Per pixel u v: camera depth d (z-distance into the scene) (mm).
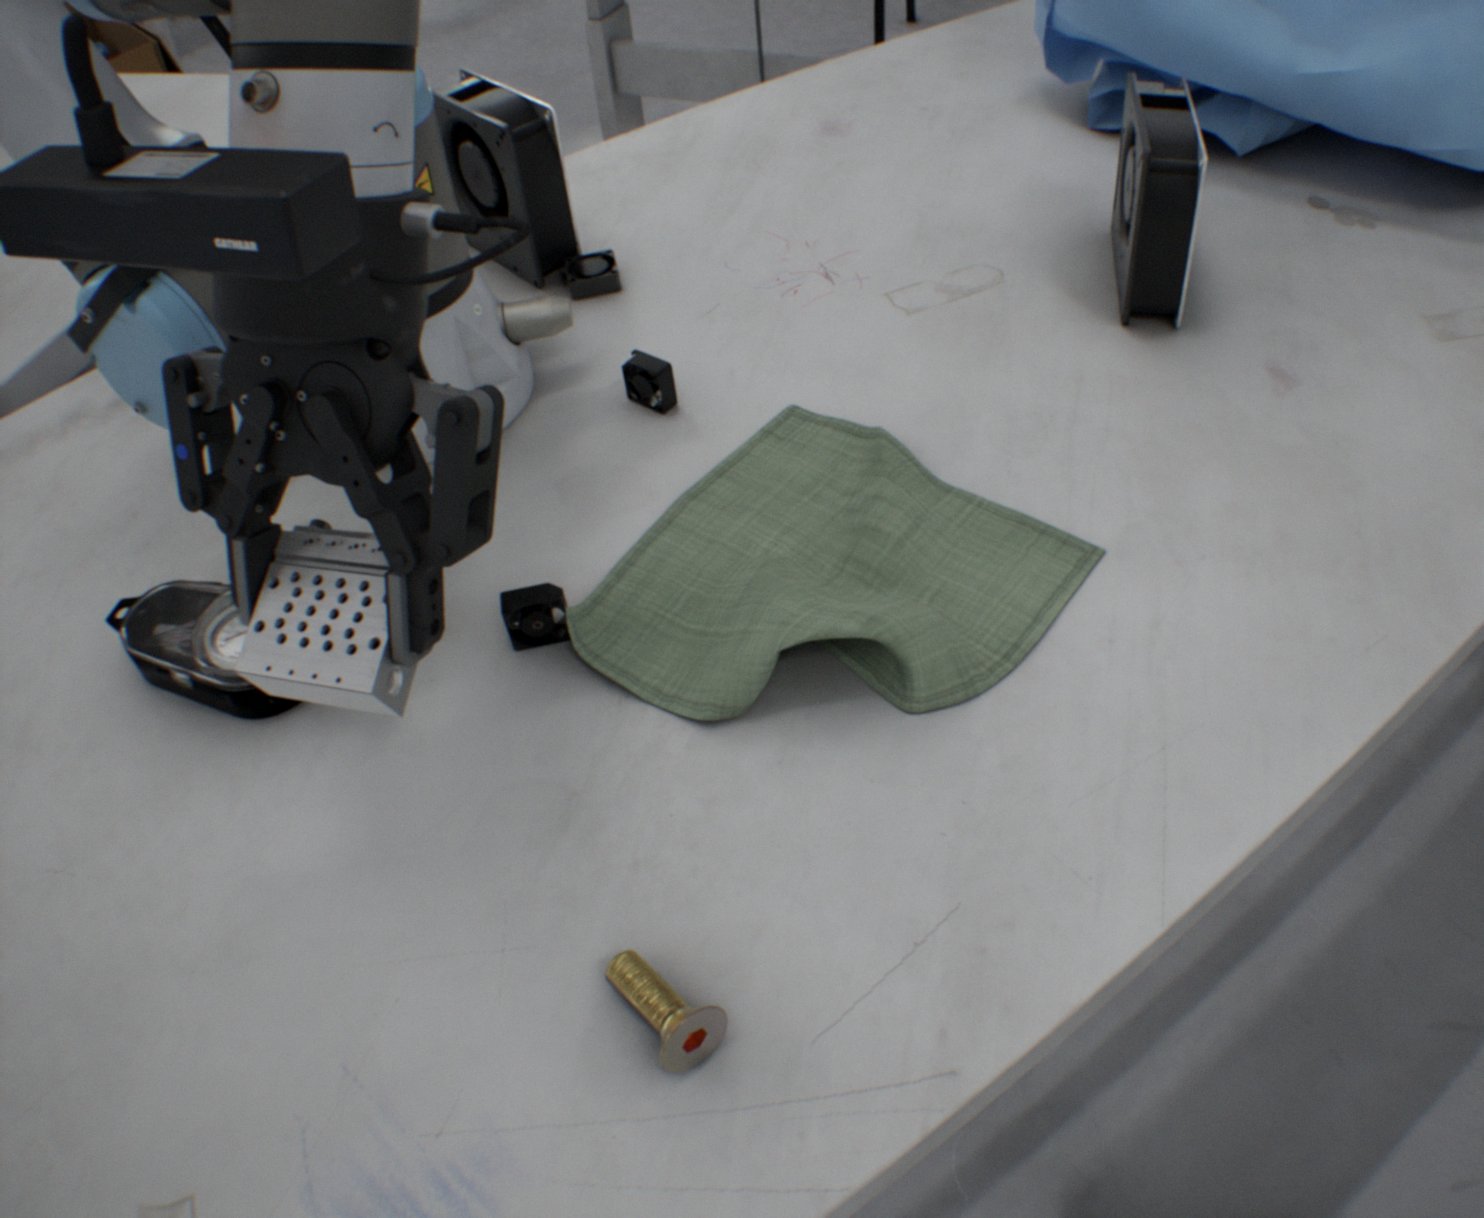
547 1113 422
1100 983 452
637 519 636
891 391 703
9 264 891
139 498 667
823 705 549
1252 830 496
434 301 631
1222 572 598
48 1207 385
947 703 544
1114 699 546
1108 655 564
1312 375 707
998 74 1011
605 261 789
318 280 356
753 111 971
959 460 660
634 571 608
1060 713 542
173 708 557
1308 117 807
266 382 393
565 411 702
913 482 631
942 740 534
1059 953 462
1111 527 621
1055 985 453
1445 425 673
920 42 1065
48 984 452
